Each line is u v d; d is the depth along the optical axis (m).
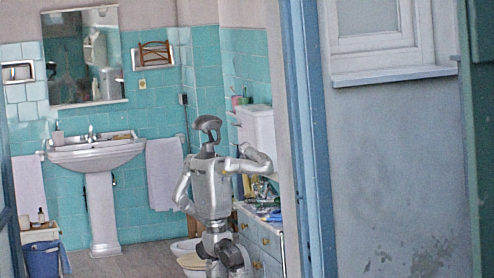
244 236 5.714
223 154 8.519
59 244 7.303
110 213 8.509
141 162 8.844
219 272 5.497
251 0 6.571
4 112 3.333
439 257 3.793
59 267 7.433
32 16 8.528
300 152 3.664
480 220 1.754
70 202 8.736
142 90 8.789
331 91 3.639
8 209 3.266
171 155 8.805
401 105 3.704
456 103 3.752
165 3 8.772
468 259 3.822
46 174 8.668
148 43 8.718
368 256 3.729
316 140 3.630
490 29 1.712
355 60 3.833
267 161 5.152
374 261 3.736
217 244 5.324
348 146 3.672
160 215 8.924
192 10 8.358
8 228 3.291
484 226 1.758
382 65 3.859
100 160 8.293
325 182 3.652
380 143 3.699
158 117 8.842
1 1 8.458
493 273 1.773
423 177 3.749
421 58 3.893
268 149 6.089
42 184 8.575
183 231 8.983
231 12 7.077
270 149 6.092
